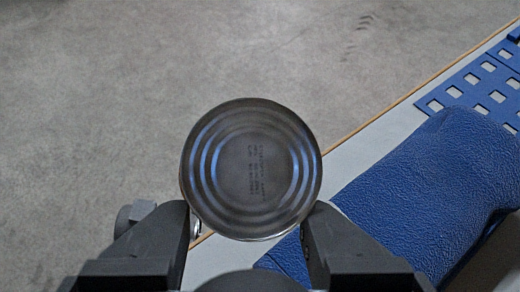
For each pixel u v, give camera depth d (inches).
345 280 7.06
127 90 76.73
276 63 82.97
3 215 61.55
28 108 73.07
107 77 78.28
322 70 82.59
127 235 8.49
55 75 77.82
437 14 94.97
